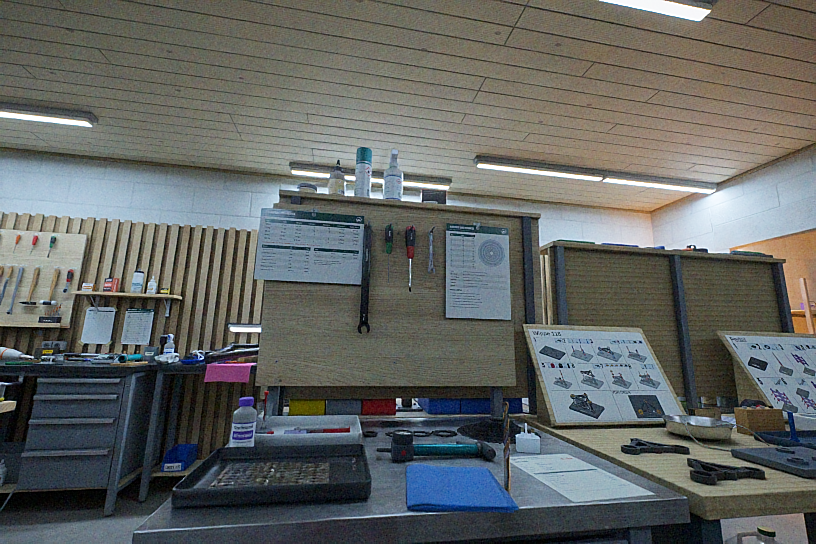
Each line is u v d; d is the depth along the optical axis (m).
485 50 1.984
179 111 2.585
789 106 2.382
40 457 2.266
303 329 1.019
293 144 2.990
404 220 1.133
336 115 2.590
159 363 2.661
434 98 2.385
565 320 1.274
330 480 0.585
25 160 3.167
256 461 0.667
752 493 0.582
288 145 3.007
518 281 1.282
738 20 1.768
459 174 3.454
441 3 1.715
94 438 2.335
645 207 4.164
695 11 1.643
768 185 3.096
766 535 1.405
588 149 2.961
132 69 2.187
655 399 1.103
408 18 1.799
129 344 3.005
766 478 0.649
